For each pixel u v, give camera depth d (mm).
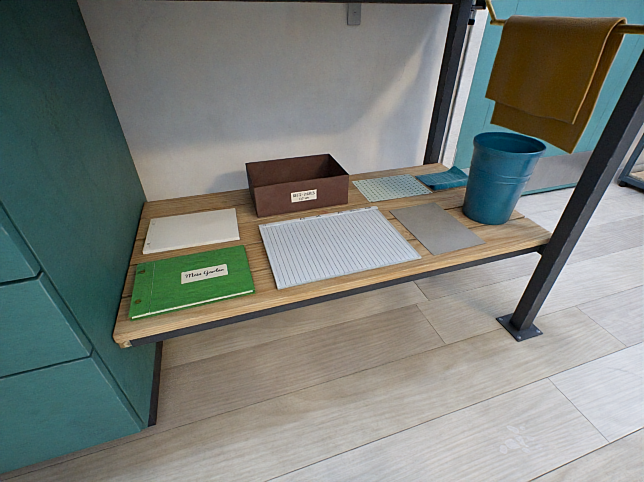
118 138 825
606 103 1474
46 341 448
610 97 1461
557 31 761
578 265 1206
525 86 869
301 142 1120
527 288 892
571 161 1613
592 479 656
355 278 689
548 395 799
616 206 1572
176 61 884
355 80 1062
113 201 703
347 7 941
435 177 1098
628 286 1117
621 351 903
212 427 732
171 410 762
